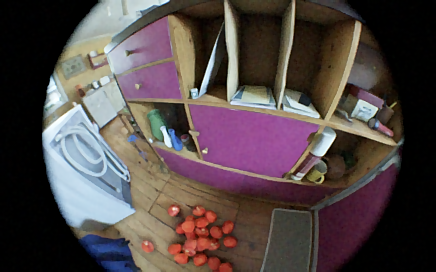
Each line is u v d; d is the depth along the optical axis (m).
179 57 0.249
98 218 0.409
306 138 0.280
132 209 0.648
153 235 0.549
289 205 0.708
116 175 0.703
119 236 0.465
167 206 0.747
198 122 0.384
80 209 0.289
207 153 0.497
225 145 0.418
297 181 0.431
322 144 0.280
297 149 0.318
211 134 0.403
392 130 0.138
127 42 0.233
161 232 0.578
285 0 0.111
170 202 0.776
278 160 0.380
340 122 0.217
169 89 0.324
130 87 0.375
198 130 0.412
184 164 0.692
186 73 0.297
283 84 0.223
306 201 0.587
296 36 0.226
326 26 0.154
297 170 0.404
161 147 0.638
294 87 0.336
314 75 0.277
